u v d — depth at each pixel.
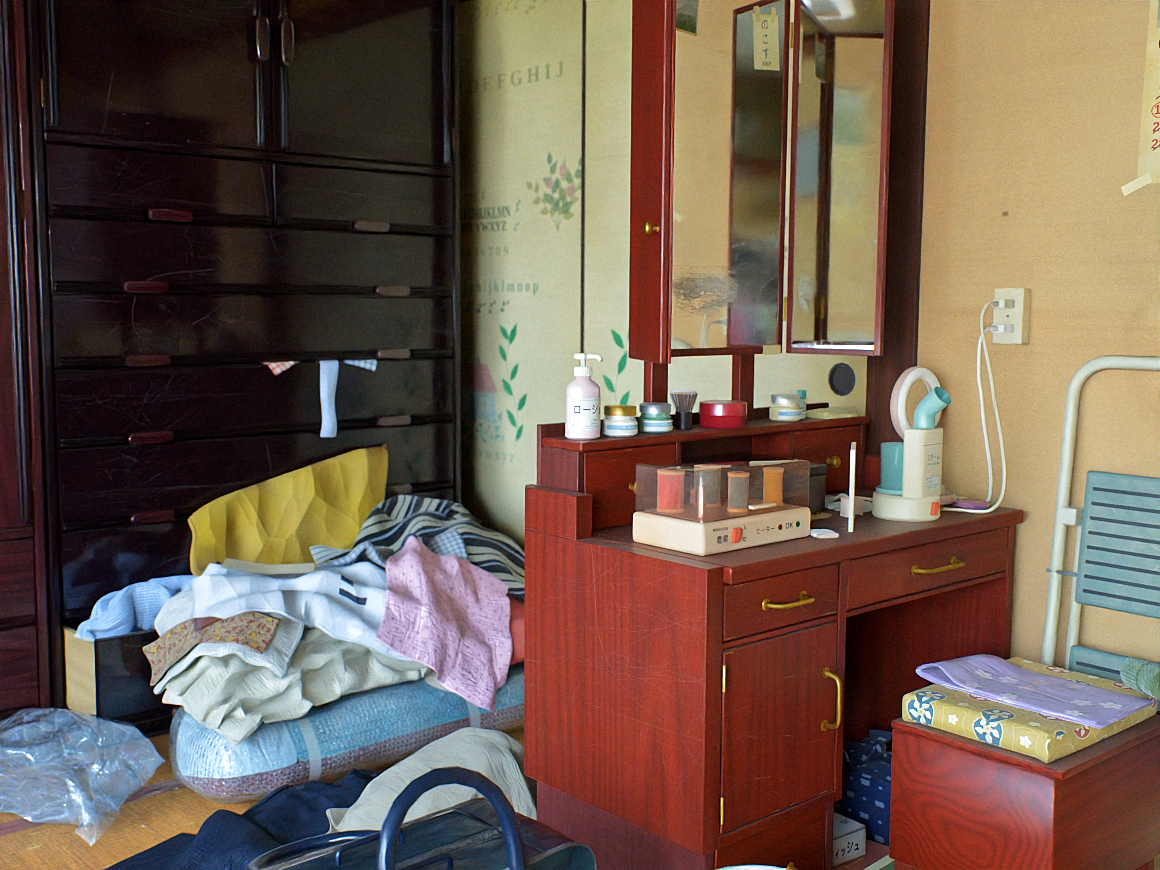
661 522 1.803
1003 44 2.195
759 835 1.812
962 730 1.803
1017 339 2.180
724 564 1.702
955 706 1.823
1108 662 2.047
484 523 3.491
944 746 1.823
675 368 2.852
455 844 1.536
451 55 3.148
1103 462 2.107
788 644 1.799
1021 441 2.215
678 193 2.083
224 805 2.391
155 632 2.563
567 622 1.896
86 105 2.571
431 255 3.152
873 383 2.425
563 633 1.905
